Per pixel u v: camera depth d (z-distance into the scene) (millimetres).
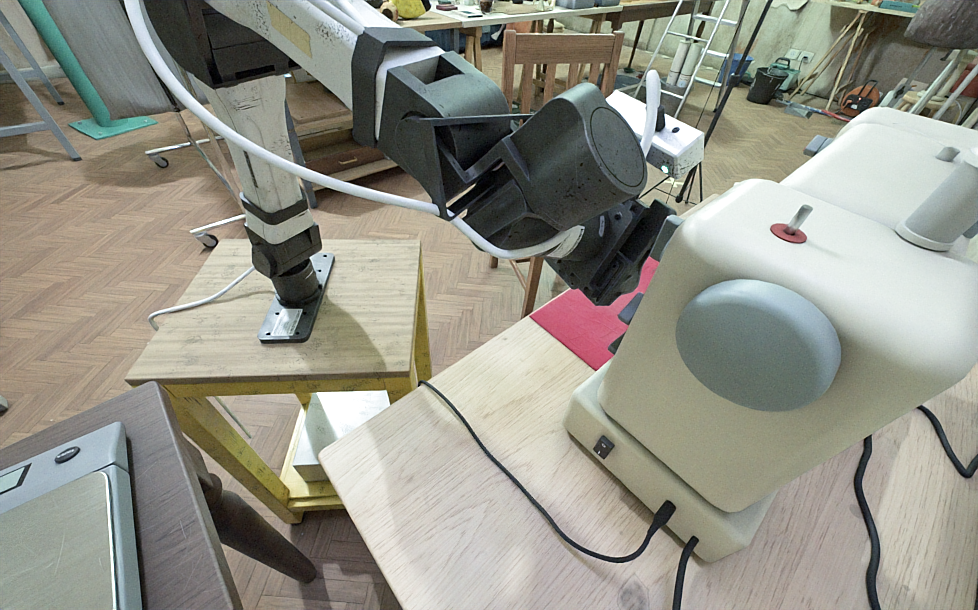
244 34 327
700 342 209
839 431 200
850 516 378
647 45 5036
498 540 346
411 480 377
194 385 524
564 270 356
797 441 219
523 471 390
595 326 534
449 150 239
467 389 453
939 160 294
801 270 189
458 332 1473
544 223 266
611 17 2824
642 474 345
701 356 213
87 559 286
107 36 1644
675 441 294
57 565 282
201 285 628
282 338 550
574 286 347
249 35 331
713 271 212
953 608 330
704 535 318
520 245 269
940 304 173
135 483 361
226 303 604
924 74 3452
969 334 164
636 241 318
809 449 217
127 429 396
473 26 2004
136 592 291
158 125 2596
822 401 199
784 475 238
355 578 916
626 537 353
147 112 1859
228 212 1936
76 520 303
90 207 1896
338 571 924
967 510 389
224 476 1059
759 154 2861
